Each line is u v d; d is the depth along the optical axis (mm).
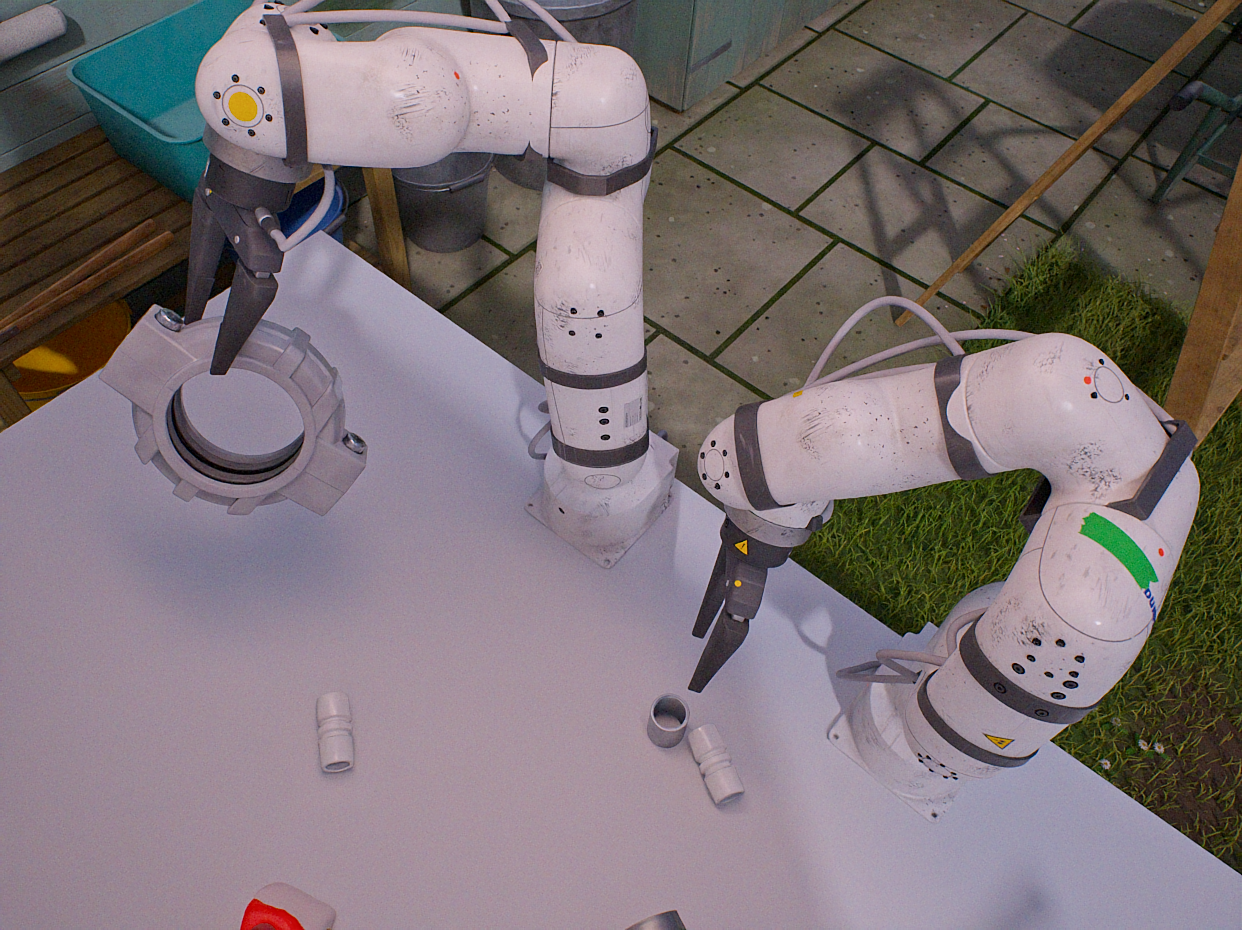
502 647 1004
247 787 910
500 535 1084
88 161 1847
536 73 640
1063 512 568
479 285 2461
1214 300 1765
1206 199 2789
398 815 900
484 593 1040
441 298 2428
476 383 1213
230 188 683
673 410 2245
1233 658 1927
